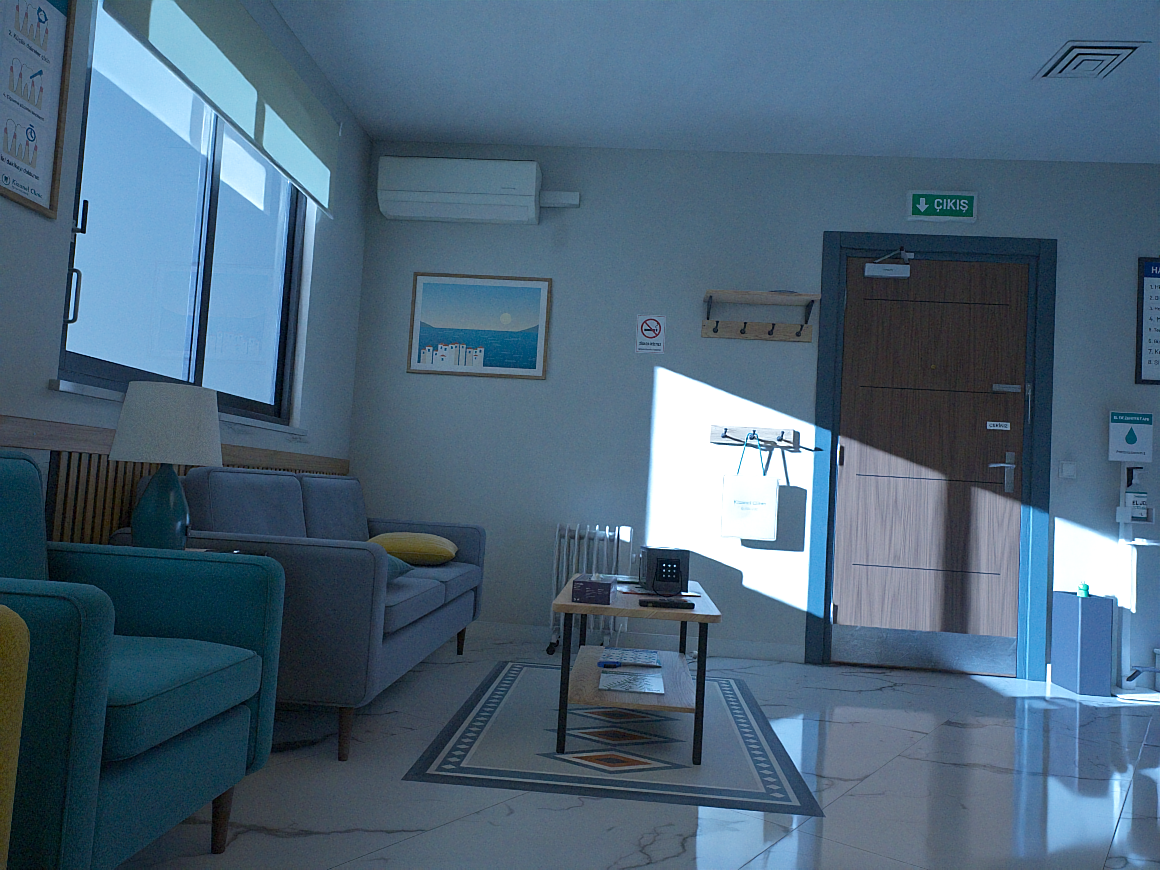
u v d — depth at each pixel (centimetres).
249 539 237.0
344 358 436.0
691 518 435.7
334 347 421.1
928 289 435.1
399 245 455.3
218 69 283.9
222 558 178.2
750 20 324.9
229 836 182.5
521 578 439.6
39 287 215.1
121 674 137.2
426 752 246.2
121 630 177.1
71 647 118.2
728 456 436.4
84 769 119.1
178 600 176.3
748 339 438.9
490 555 441.5
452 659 381.1
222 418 306.1
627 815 207.9
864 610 427.2
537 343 446.0
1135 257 429.1
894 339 434.7
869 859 191.0
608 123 421.6
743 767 249.4
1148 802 244.1
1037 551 421.6
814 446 432.1
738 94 383.8
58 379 230.5
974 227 435.4
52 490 223.5
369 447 449.4
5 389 205.6
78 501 232.8
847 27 325.8
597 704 252.4
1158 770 277.1
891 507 429.5
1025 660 420.4
